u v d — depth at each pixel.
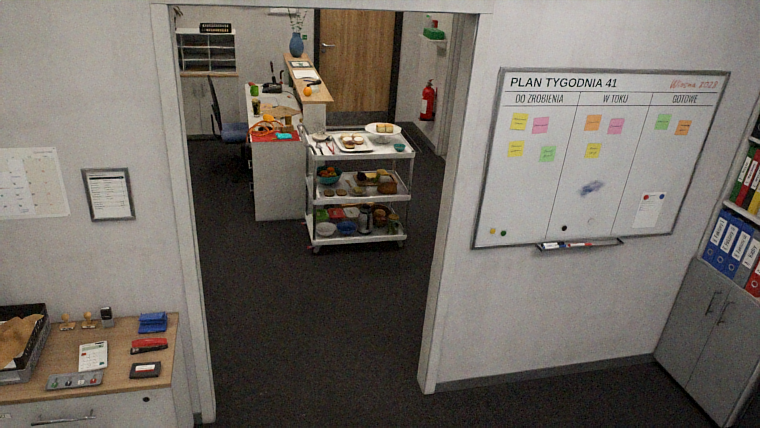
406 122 7.316
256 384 3.169
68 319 2.360
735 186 2.912
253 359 3.346
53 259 2.272
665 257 3.107
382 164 6.171
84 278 2.347
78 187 2.151
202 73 6.140
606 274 3.062
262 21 6.299
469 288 2.877
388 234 4.539
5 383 2.071
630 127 2.599
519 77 2.342
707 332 3.064
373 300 3.947
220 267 4.189
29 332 2.183
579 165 2.638
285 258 4.357
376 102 7.176
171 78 2.023
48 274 2.299
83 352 2.230
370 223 4.482
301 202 4.865
